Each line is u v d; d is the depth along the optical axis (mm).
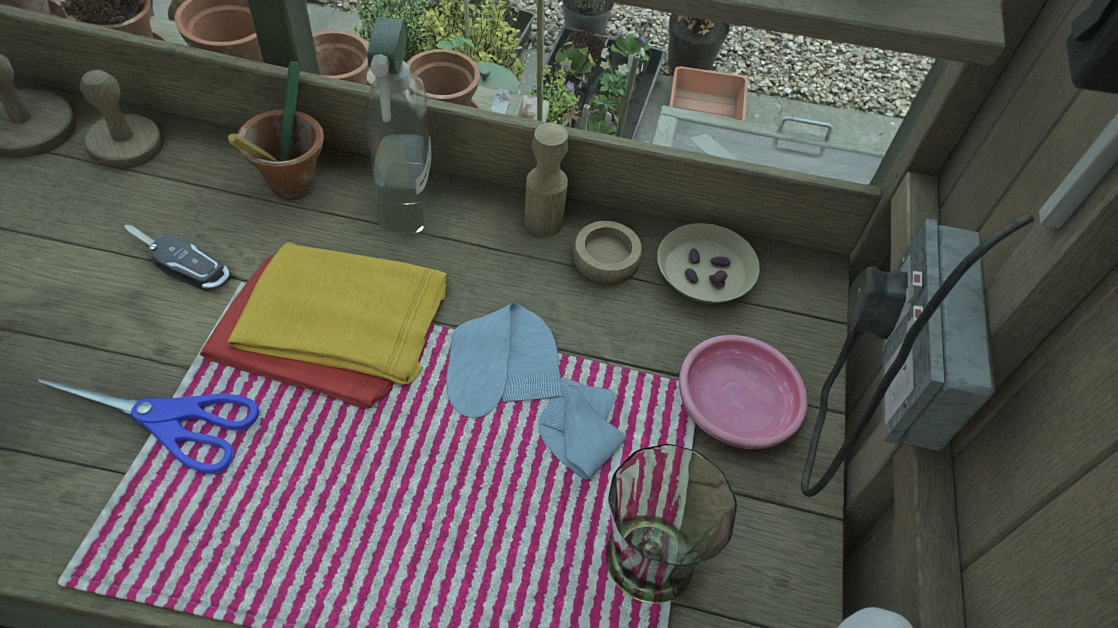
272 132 1006
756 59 2625
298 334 883
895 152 972
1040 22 750
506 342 908
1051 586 541
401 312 916
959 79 816
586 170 1003
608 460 843
